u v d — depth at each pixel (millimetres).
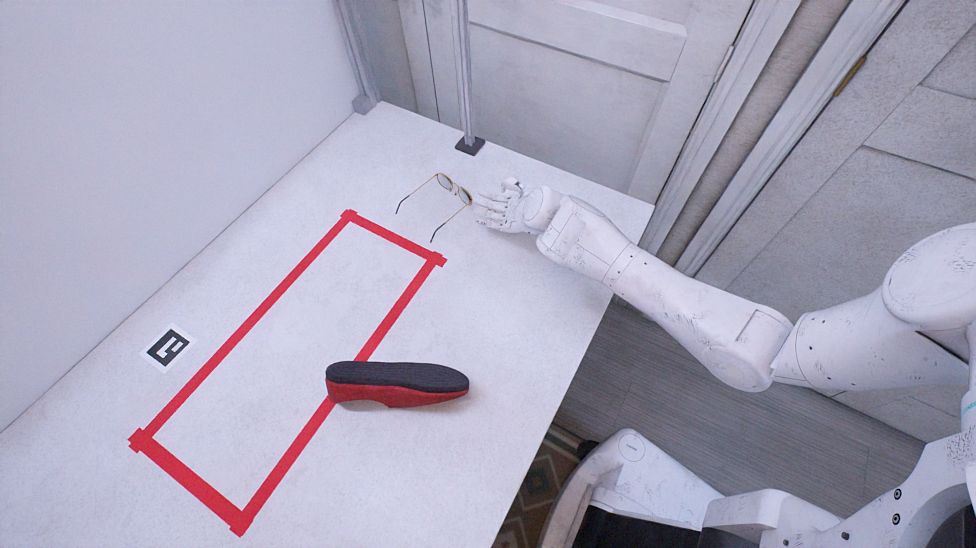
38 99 628
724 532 578
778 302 1277
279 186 1070
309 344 847
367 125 1181
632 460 1047
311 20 968
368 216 1013
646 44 908
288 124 1034
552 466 1390
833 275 1108
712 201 1119
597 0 902
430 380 734
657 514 986
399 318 872
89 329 831
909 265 367
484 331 853
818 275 1131
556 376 802
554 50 1040
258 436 758
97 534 685
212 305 898
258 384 807
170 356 840
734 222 1132
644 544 746
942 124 753
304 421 770
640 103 1028
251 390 802
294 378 812
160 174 824
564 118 1177
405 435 753
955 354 354
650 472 1032
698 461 1393
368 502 700
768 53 792
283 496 708
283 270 939
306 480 719
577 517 1054
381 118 1195
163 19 721
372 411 776
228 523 689
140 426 772
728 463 1387
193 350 846
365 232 989
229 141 919
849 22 701
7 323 711
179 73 778
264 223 1009
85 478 729
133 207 806
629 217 993
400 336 852
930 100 737
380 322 869
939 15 655
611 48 953
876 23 688
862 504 1319
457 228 988
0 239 658
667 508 992
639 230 973
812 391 1501
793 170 950
